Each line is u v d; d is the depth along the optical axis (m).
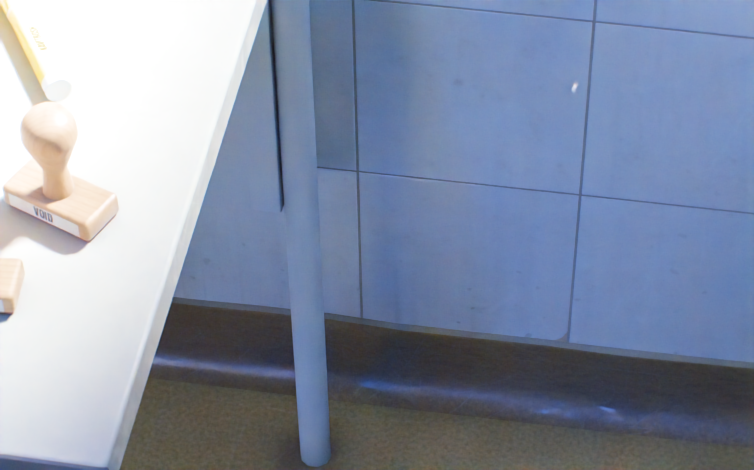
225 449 1.950
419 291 1.903
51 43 1.224
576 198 1.783
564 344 1.922
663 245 1.807
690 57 1.645
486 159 1.766
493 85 1.703
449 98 1.721
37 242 1.106
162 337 2.005
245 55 1.238
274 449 1.950
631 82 1.675
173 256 1.101
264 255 1.901
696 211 1.770
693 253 1.808
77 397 1.029
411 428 1.967
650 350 1.911
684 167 1.735
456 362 1.961
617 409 1.965
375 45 1.692
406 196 1.815
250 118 1.622
